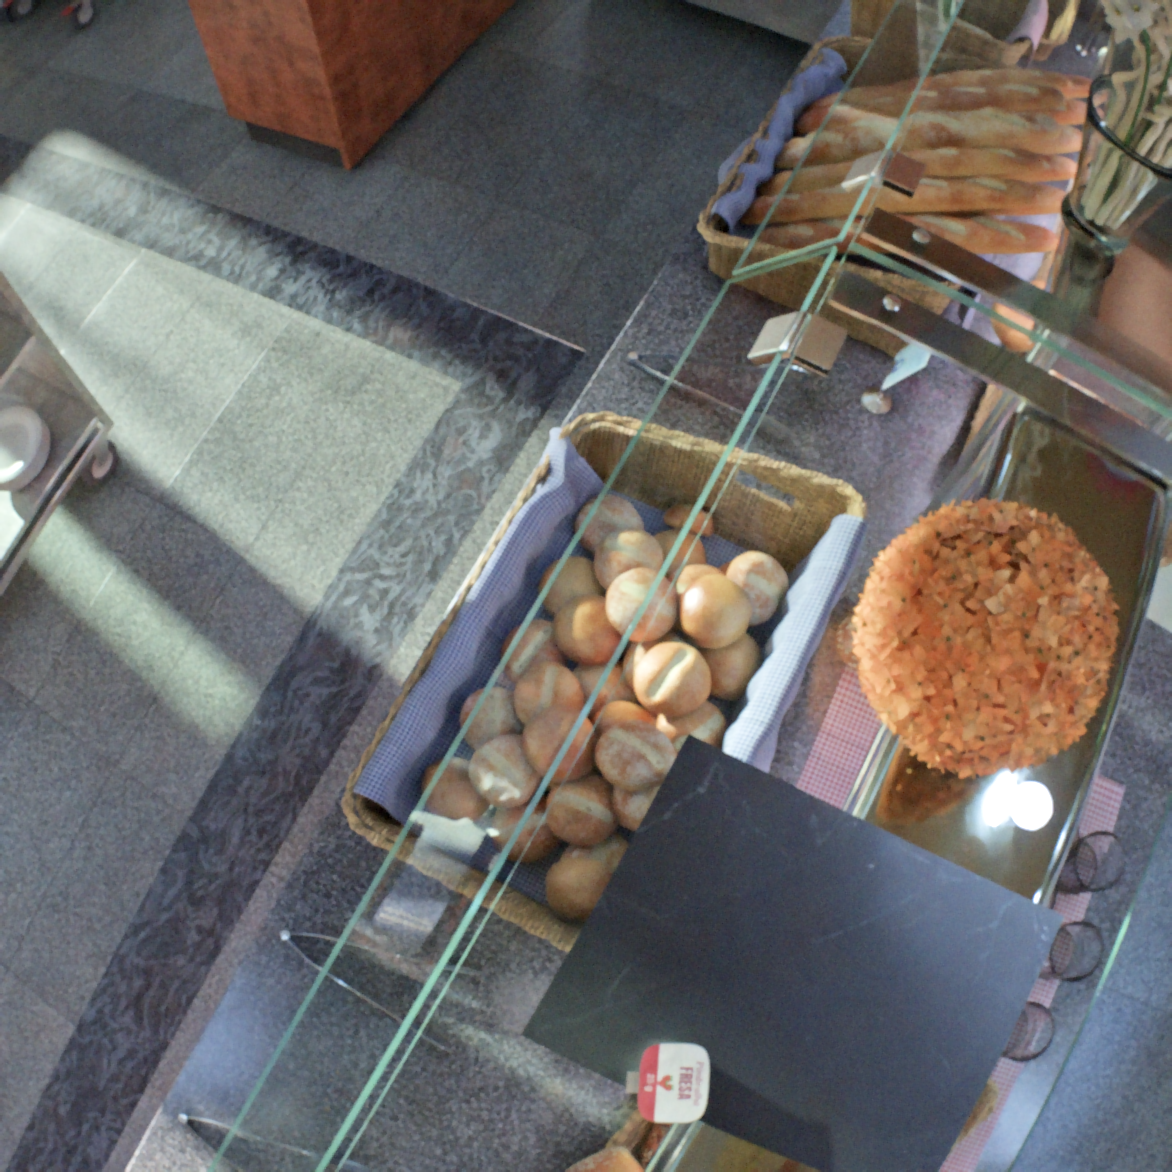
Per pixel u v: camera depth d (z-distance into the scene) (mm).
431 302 2584
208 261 2659
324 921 1229
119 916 2047
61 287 2654
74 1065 1916
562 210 2688
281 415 2474
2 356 1863
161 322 2590
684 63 2915
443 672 1233
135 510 2391
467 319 2562
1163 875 2041
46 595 2316
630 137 2790
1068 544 637
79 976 1993
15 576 2335
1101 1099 1860
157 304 2612
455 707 1309
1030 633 606
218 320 2584
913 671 654
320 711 2214
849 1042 680
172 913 2053
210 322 2583
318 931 1225
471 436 2443
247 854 2103
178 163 2811
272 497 2396
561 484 1317
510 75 2899
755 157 1529
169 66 2998
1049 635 603
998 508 669
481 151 2776
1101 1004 1943
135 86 2971
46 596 2315
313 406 2481
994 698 615
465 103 2854
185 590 2316
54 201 2787
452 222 2679
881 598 678
